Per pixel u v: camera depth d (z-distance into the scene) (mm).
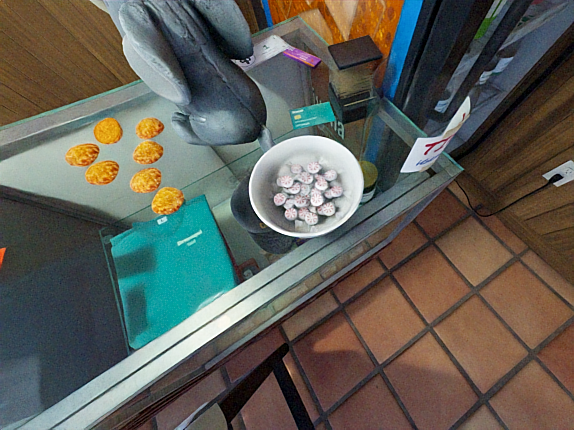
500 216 1262
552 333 1069
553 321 1085
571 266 1091
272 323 755
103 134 421
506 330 1075
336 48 358
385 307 1131
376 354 1056
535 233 1144
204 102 319
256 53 516
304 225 328
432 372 1021
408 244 1250
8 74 1064
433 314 1110
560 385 999
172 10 261
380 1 363
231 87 324
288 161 356
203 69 296
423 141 258
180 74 261
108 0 254
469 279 1167
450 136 265
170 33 265
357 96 405
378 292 1160
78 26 1053
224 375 1055
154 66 245
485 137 986
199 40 283
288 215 313
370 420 968
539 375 1010
